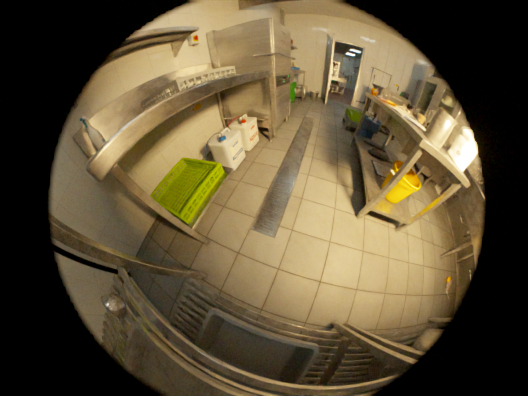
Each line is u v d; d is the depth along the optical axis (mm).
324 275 731
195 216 798
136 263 275
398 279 595
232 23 540
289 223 951
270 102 1092
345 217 940
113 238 582
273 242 882
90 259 334
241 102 1251
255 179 1201
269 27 419
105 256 163
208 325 384
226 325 483
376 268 691
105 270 437
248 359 365
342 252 799
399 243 750
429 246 641
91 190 359
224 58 769
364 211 817
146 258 815
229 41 581
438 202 367
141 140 666
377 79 1682
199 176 985
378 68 1381
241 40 570
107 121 315
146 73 374
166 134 875
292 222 953
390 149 1509
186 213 750
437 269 479
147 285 684
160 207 446
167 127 851
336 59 4803
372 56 1174
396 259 686
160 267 387
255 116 1378
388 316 459
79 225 268
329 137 1590
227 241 902
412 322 330
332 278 713
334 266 755
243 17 529
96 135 221
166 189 946
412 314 375
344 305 599
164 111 301
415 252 665
